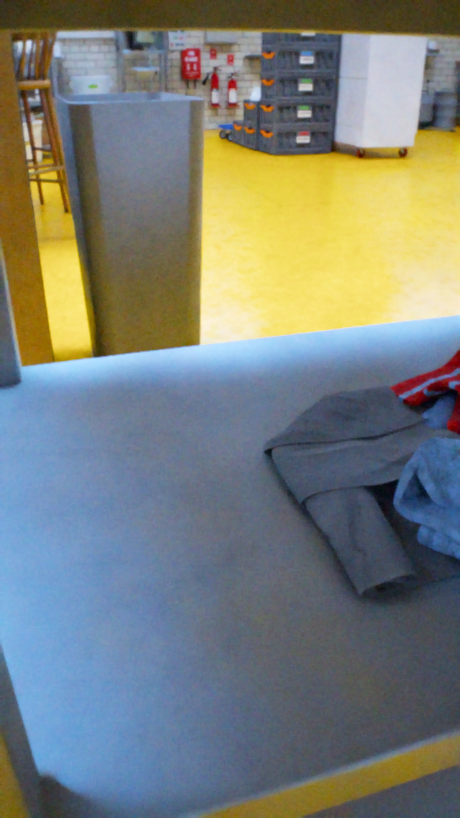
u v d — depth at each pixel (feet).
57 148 9.483
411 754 0.894
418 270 8.542
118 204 4.235
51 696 0.967
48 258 9.152
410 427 1.650
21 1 1.489
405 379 1.943
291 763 0.870
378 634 1.073
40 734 0.909
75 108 3.902
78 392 1.875
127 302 4.600
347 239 10.046
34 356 4.390
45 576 1.200
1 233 3.948
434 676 0.995
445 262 8.899
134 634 1.077
